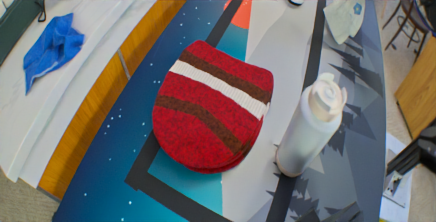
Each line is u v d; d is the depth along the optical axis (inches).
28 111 15.94
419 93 45.97
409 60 67.97
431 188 43.77
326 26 26.81
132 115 21.17
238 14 27.40
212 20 26.90
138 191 17.92
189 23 26.74
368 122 20.29
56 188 20.84
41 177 18.30
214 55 21.78
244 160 19.05
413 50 71.13
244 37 25.50
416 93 47.32
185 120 18.68
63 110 19.63
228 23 26.61
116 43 24.70
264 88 20.03
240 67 21.00
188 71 20.94
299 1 27.76
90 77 22.29
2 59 18.98
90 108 23.85
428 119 42.75
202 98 19.57
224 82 20.31
